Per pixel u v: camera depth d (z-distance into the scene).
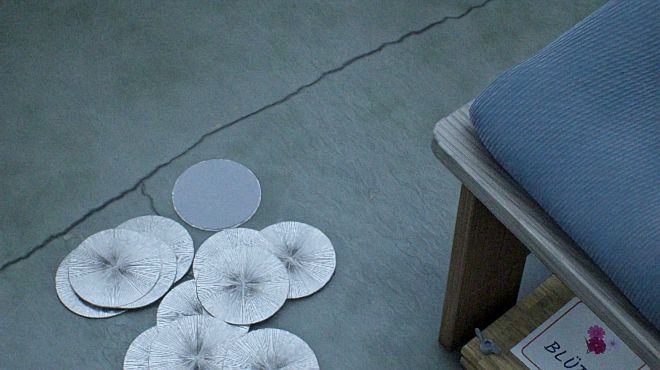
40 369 1.448
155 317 1.488
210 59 1.713
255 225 1.563
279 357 1.451
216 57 1.716
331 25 1.751
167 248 1.531
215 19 1.755
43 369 1.448
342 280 1.520
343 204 1.582
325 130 1.648
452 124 1.229
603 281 1.131
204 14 1.760
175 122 1.652
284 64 1.710
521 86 1.177
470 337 1.475
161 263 1.516
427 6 1.774
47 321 1.483
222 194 1.584
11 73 1.695
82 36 1.734
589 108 1.167
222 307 1.486
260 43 1.731
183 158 1.619
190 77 1.695
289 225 1.556
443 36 1.742
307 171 1.610
